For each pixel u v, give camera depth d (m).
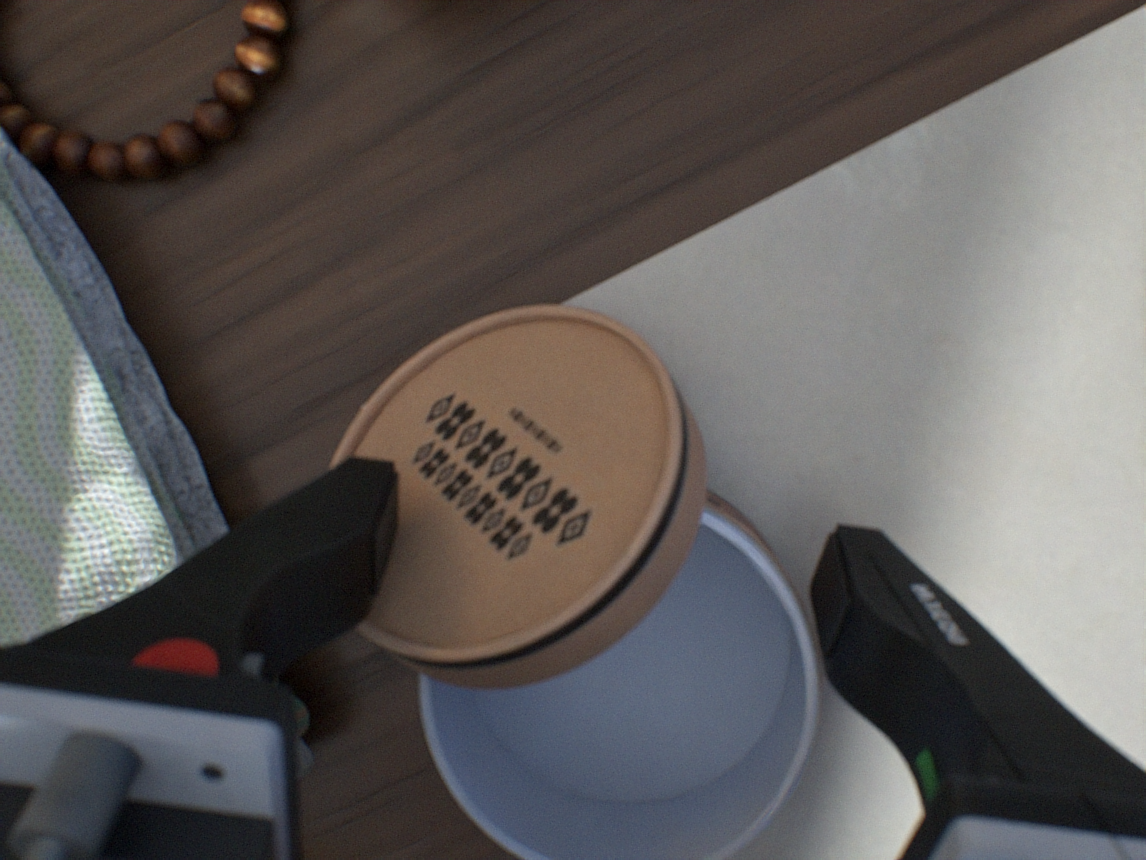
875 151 0.214
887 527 0.216
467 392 0.204
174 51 0.231
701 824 0.202
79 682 0.119
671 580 0.175
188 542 0.212
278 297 0.230
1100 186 0.209
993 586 0.214
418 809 0.231
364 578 0.172
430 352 0.212
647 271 0.220
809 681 0.181
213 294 0.232
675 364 0.220
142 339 0.234
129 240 0.234
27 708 0.115
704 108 0.218
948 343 0.214
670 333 0.220
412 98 0.225
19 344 0.212
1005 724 0.145
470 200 0.225
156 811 0.120
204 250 0.232
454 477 0.193
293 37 0.228
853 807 0.219
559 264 0.223
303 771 0.214
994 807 0.120
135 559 0.210
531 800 0.211
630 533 0.170
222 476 0.233
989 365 0.213
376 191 0.227
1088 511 0.212
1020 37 0.211
